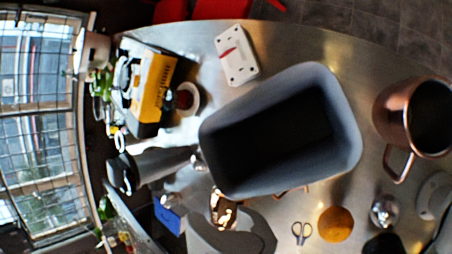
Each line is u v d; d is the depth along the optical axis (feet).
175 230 4.486
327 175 0.530
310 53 0.896
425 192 0.520
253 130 1.156
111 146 4.448
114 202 3.510
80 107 3.181
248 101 0.691
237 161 0.947
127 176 0.898
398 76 0.620
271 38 1.014
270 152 1.106
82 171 3.609
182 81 1.506
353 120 0.465
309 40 0.884
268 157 1.117
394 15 1.882
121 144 1.968
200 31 1.330
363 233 0.787
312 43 0.878
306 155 0.751
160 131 1.785
